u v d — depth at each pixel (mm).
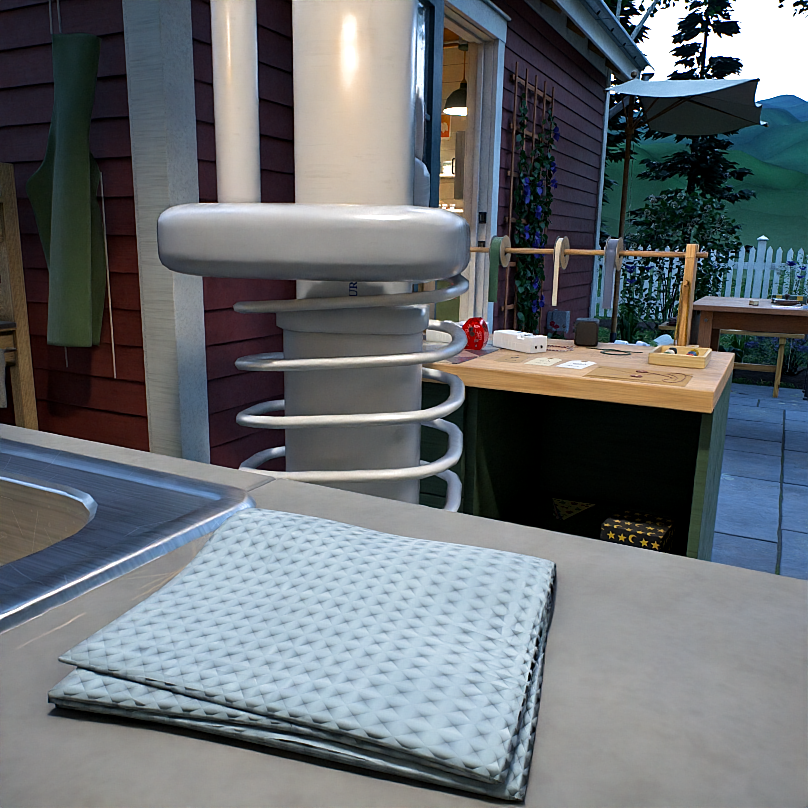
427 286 1760
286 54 2281
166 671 182
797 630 221
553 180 4586
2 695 182
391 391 825
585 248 5887
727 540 2606
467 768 151
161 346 2008
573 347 1565
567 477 1742
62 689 176
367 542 246
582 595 240
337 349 818
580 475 1727
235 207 742
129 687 177
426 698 172
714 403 1152
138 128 1901
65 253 1914
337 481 802
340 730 160
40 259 2186
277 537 246
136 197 1965
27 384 2218
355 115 776
